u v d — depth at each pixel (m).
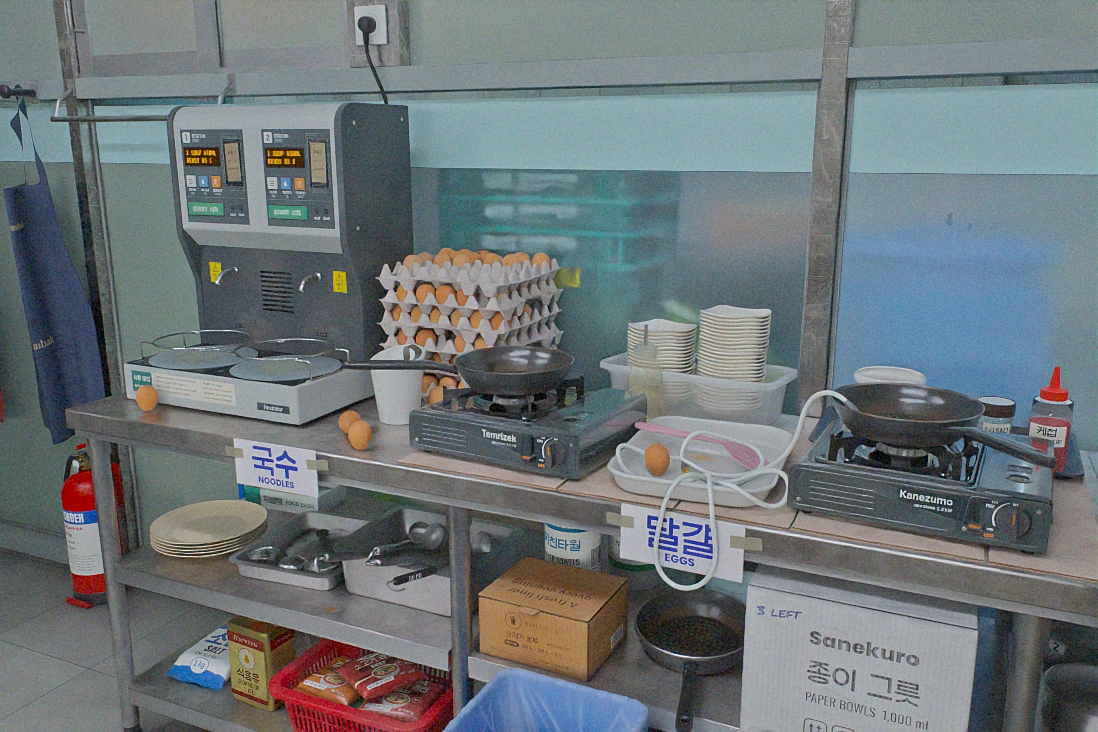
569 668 1.675
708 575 1.458
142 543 3.080
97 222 2.819
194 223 2.167
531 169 2.198
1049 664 1.706
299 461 1.785
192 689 2.202
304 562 2.065
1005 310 1.998
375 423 1.944
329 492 2.439
